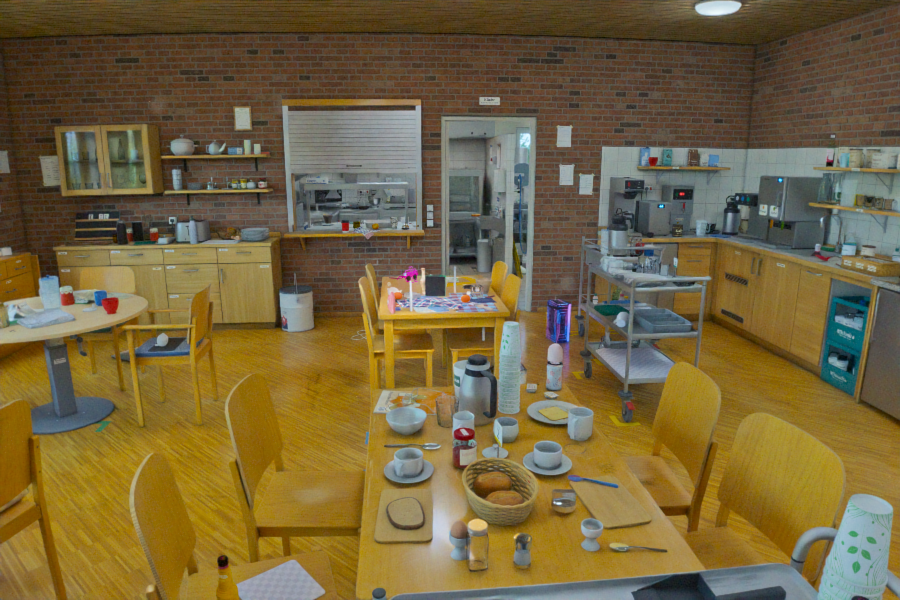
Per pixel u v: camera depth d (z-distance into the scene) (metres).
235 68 5.683
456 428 1.892
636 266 4.136
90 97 5.615
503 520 1.470
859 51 4.651
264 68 5.708
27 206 5.792
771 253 4.953
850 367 4.349
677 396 2.279
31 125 5.619
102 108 5.647
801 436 1.657
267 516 1.985
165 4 4.503
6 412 1.833
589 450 1.871
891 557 2.386
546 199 6.256
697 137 6.243
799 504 1.627
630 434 3.591
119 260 5.535
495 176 8.231
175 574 1.520
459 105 5.954
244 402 2.055
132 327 3.511
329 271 6.228
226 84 5.706
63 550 2.459
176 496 1.638
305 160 5.914
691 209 6.105
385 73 5.819
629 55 5.984
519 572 1.309
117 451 3.352
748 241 5.488
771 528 1.721
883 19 4.376
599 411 3.929
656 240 5.782
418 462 1.690
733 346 5.285
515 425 1.918
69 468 3.147
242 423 2.003
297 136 5.853
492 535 1.443
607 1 4.543
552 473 1.705
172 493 1.619
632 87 6.065
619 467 1.764
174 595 1.455
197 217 5.973
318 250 6.163
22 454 1.941
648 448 3.411
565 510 1.511
